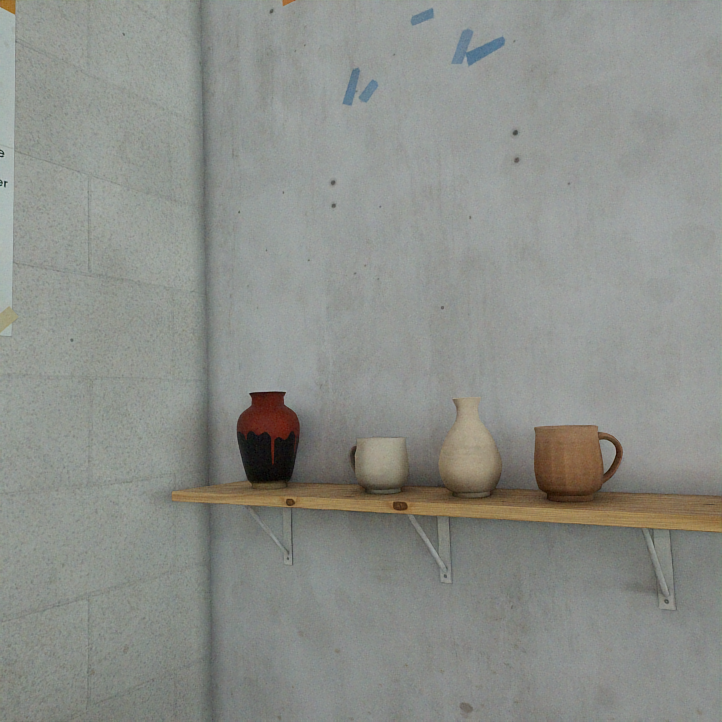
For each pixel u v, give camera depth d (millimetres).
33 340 1180
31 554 1148
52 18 1263
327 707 1295
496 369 1142
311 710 1316
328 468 1323
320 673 1308
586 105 1082
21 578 1131
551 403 1087
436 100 1233
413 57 1264
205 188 1555
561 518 872
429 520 1196
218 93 1547
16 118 1187
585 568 1045
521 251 1128
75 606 1209
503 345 1137
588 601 1040
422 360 1221
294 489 1225
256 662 1398
